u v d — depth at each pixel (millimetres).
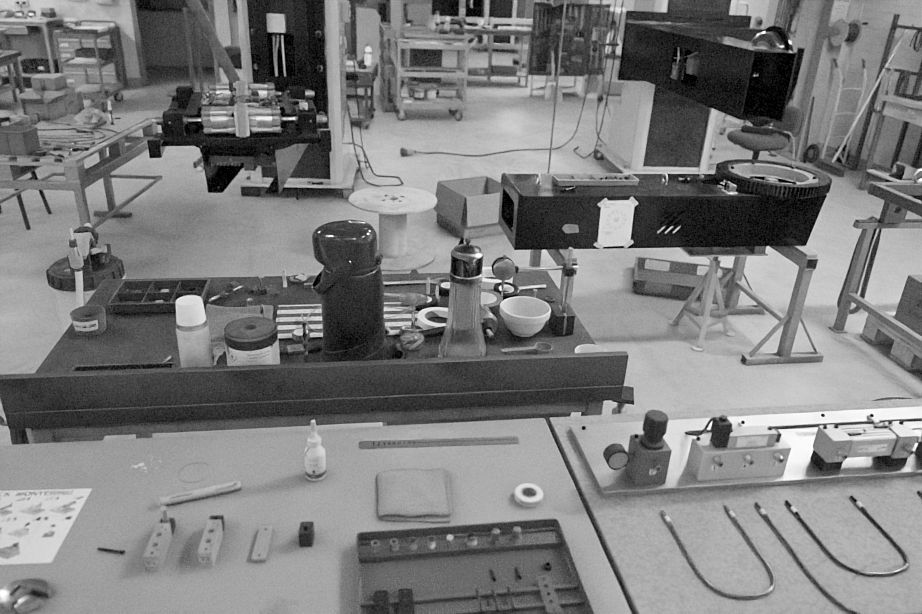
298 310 1901
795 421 1539
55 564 1115
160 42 12115
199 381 1470
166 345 1712
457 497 1294
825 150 7507
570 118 9435
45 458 1346
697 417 1559
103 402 1459
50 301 3931
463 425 1497
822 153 7529
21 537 1162
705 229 3360
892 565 1184
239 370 1473
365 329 1579
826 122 8016
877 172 6554
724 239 3397
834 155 7897
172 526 1178
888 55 6963
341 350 1594
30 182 3930
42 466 1325
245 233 5020
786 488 1353
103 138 4345
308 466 1303
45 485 1278
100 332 1753
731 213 3344
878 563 1187
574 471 1375
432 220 5438
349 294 1535
